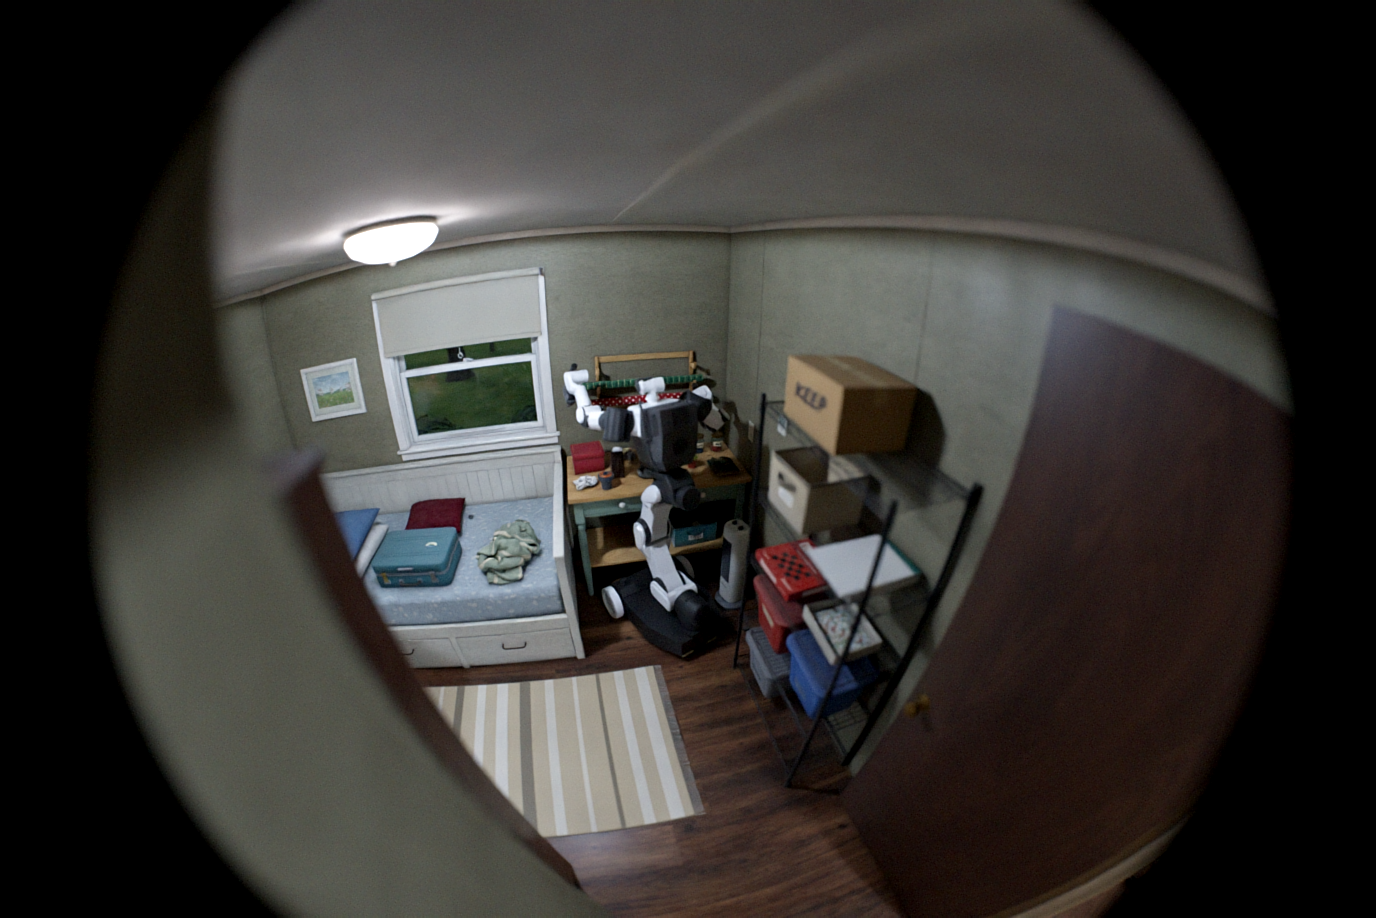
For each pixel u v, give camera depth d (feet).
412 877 0.664
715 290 8.562
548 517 8.558
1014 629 2.505
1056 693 2.062
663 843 4.493
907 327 3.927
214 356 0.433
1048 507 2.231
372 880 0.505
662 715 6.468
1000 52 0.504
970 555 3.400
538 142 1.664
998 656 2.638
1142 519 1.541
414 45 0.555
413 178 1.840
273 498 0.623
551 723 6.168
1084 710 1.800
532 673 7.078
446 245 6.714
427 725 1.865
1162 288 1.369
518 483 9.049
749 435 8.504
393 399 7.655
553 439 9.053
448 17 0.489
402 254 3.411
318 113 0.677
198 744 0.248
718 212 5.411
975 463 3.292
